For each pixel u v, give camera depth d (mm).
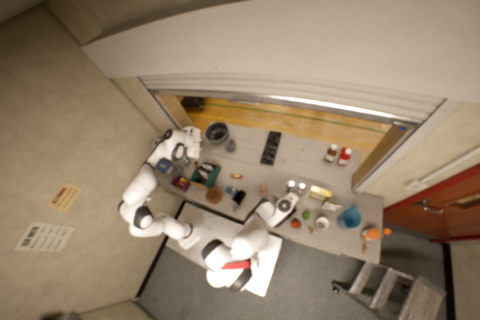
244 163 1540
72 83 909
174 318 1642
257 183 1411
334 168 1326
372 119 596
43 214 885
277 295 1604
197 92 890
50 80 800
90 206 1179
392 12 234
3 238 708
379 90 491
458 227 1039
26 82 704
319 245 1058
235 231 1249
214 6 347
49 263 936
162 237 2086
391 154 731
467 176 602
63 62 833
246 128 1756
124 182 1450
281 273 1718
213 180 1465
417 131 533
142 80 983
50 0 641
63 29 783
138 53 574
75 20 716
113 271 1447
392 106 519
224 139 1668
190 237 1202
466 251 1169
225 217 2215
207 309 1647
